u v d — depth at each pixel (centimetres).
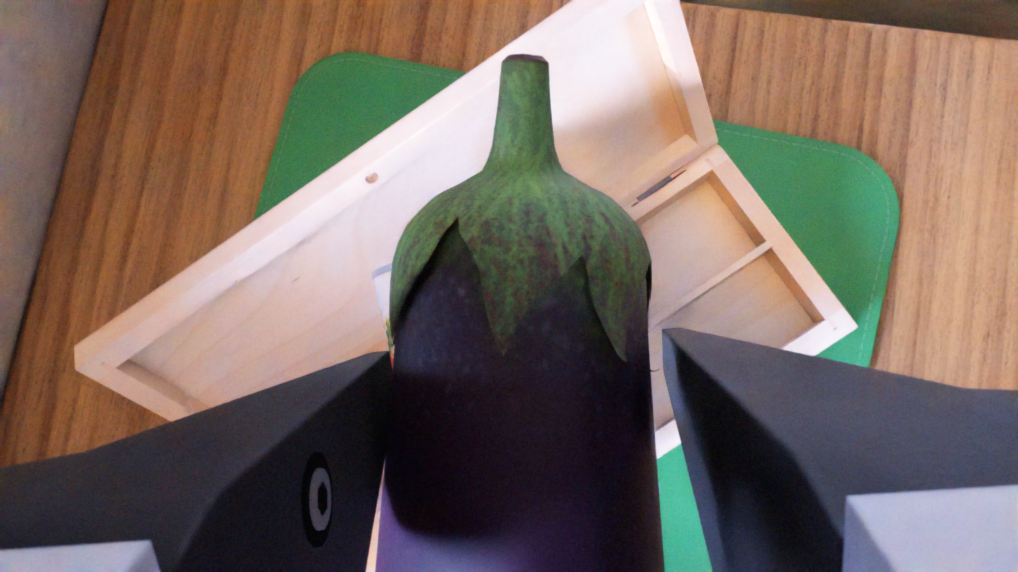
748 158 32.0
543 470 8.1
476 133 26.4
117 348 25.1
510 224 8.4
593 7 24.1
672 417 30.6
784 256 29.5
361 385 8.8
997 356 30.0
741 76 33.0
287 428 6.5
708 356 8.0
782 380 6.6
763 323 30.8
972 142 31.2
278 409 7.3
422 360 8.7
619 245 8.7
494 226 8.4
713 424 7.1
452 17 35.3
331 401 7.6
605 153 29.4
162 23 37.5
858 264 30.8
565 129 27.8
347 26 36.0
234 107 36.3
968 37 31.8
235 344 28.2
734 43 33.2
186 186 36.1
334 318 29.3
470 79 24.7
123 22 37.8
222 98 36.4
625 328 8.6
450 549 8.1
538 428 8.1
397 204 27.0
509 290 8.2
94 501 5.0
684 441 9.0
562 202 8.6
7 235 35.1
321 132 35.0
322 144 34.9
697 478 8.3
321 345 30.0
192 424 7.0
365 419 8.8
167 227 36.0
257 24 36.7
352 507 8.0
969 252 30.7
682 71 27.1
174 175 36.3
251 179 35.7
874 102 32.0
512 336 8.2
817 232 31.2
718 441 7.0
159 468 5.6
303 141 35.1
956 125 31.4
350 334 30.3
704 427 7.6
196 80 36.8
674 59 26.6
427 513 8.4
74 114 37.7
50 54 35.6
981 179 31.0
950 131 31.4
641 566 8.5
